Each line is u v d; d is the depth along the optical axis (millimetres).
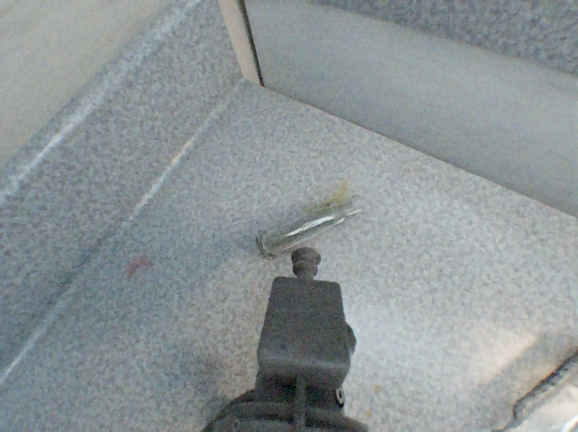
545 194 232
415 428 158
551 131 180
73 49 150
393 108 247
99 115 167
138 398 185
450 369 167
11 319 185
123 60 167
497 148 219
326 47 228
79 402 189
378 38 193
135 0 165
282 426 56
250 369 182
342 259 200
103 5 152
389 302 185
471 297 179
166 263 219
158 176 244
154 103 199
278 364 63
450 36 162
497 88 176
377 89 237
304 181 228
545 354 162
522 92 169
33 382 199
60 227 183
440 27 160
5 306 176
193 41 201
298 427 53
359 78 238
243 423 59
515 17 135
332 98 285
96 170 185
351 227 208
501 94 178
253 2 229
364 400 167
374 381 170
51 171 159
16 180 146
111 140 184
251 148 248
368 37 197
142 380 189
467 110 204
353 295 190
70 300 218
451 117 218
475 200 202
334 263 200
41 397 194
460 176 211
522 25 137
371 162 226
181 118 232
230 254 214
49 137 152
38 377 199
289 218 218
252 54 299
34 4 126
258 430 56
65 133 156
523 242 187
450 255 191
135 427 179
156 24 176
